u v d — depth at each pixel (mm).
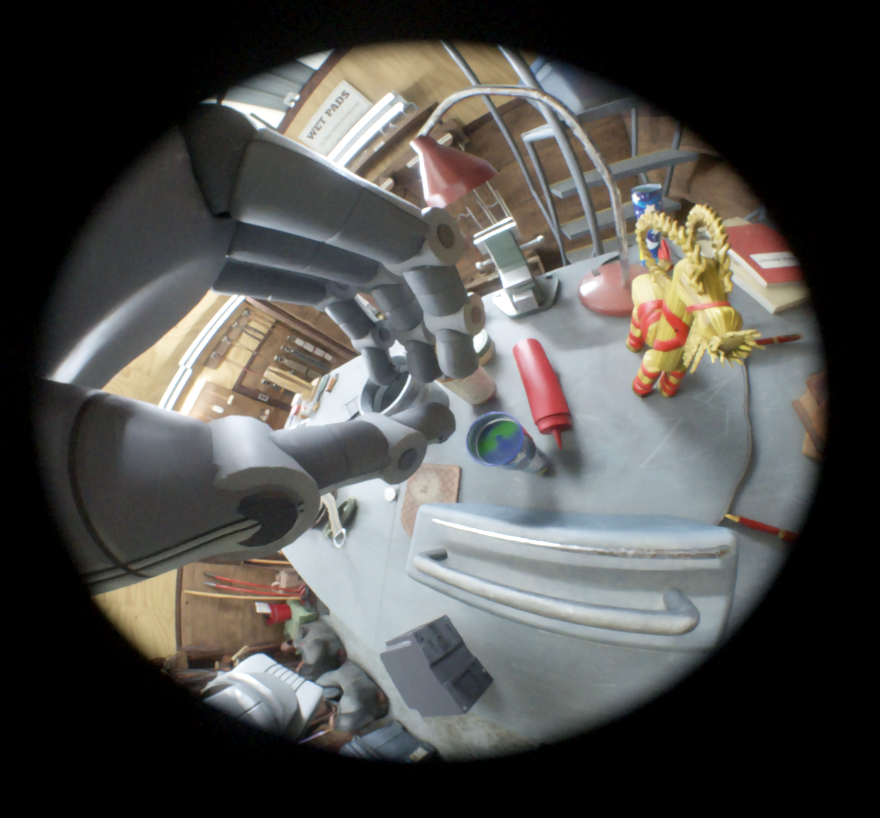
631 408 227
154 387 1160
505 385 383
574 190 431
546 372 288
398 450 51
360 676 761
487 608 115
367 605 323
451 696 101
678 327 109
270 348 2188
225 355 1761
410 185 911
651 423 202
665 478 166
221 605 1028
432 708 95
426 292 53
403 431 54
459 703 92
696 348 93
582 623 56
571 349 323
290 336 2393
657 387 210
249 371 1910
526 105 360
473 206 1012
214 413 1594
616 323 281
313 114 422
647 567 71
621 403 239
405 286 66
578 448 256
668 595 51
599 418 253
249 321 1994
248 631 1060
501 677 133
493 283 1596
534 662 131
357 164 697
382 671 811
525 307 377
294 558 571
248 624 1107
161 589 689
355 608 333
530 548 124
